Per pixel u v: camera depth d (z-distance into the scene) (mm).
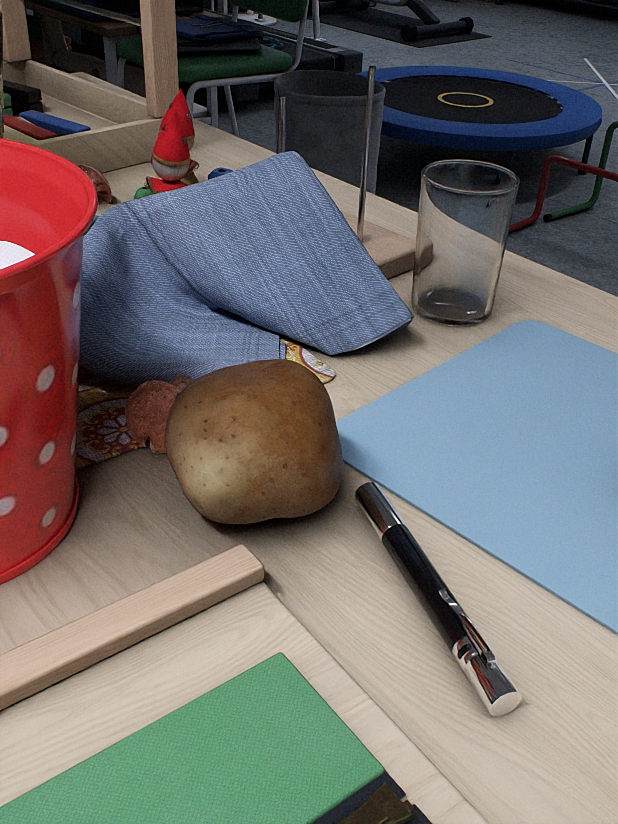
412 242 668
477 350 564
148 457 458
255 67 2522
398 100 3151
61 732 305
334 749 299
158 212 546
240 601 360
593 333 595
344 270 547
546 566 399
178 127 664
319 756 296
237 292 547
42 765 294
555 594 386
